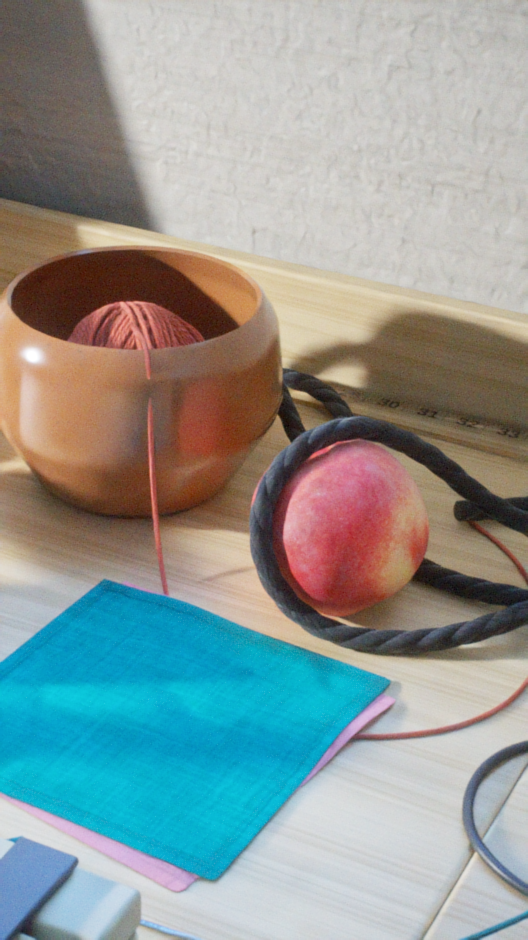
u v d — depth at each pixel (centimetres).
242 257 115.2
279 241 117.3
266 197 116.4
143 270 107.5
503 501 95.3
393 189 112.1
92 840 78.3
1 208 121.4
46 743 83.7
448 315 109.7
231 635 91.4
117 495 98.6
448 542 100.0
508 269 110.9
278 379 100.7
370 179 112.5
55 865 64.1
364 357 113.6
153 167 119.2
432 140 109.6
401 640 90.1
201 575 96.5
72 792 80.8
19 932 62.5
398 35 107.8
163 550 98.6
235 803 80.5
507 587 93.6
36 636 91.0
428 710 87.0
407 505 90.6
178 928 74.1
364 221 114.0
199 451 96.7
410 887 76.5
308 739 84.1
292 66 111.7
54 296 106.5
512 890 76.6
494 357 109.5
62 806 80.0
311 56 110.9
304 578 90.2
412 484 92.1
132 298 108.6
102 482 97.7
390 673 89.4
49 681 87.8
